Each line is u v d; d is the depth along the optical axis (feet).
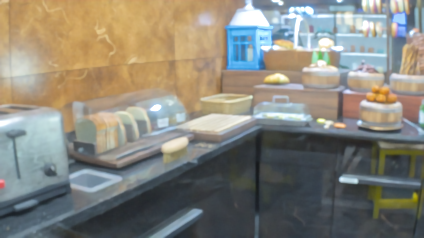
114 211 3.053
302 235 5.525
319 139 5.180
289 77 6.619
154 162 3.738
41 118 2.596
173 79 6.089
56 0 3.958
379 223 4.922
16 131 2.331
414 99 5.250
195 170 4.127
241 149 5.100
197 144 4.415
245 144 5.200
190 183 4.056
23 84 3.699
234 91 7.172
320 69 5.739
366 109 4.862
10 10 3.442
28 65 3.733
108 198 2.826
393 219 4.814
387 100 4.812
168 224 3.744
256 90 6.244
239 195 5.155
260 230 5.856
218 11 7.178
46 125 2.633
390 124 4.728
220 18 7.264
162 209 3.643
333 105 5.674
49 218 2.409
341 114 5.999
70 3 4.145
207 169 4.351
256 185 7.916
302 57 6.538
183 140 3.900
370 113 4.810
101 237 2.924
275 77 6.314
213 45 7.104
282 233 5.681
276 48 6.914
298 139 5.329
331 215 5.260
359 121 5.219
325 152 5.167
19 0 3.521
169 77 5.992
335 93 5.625
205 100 6.232
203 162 4.035
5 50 3.455
